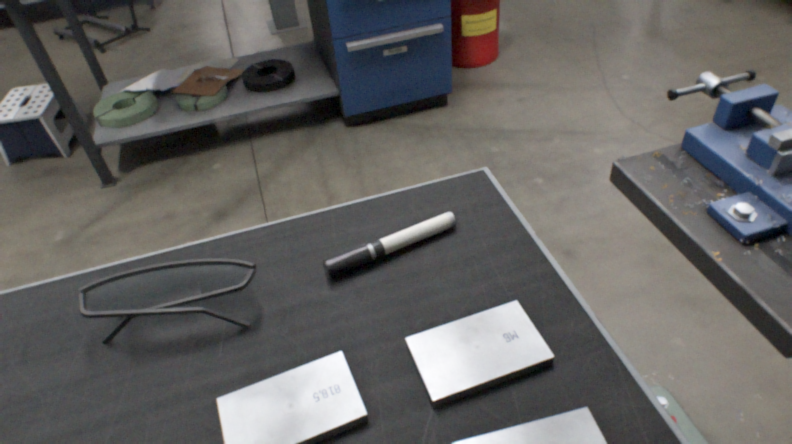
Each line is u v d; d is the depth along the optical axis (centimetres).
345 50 225.1
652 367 152.3
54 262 201.6
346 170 228.8
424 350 44.4
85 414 43.7
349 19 217.6
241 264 48.8
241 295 51.5
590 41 296.0
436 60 240.2
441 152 232.9
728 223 63.1
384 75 237.3
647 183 70.5
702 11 312.2
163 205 221.1
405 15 223.3
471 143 236.0
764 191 64.1
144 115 236.7
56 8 395.8
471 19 267.8
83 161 248.7
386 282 51.3
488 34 275.4
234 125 261.3
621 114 243.3
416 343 45.0
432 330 45.8
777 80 253.8
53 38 355.7
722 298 167.3
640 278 175.4
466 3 263.0
